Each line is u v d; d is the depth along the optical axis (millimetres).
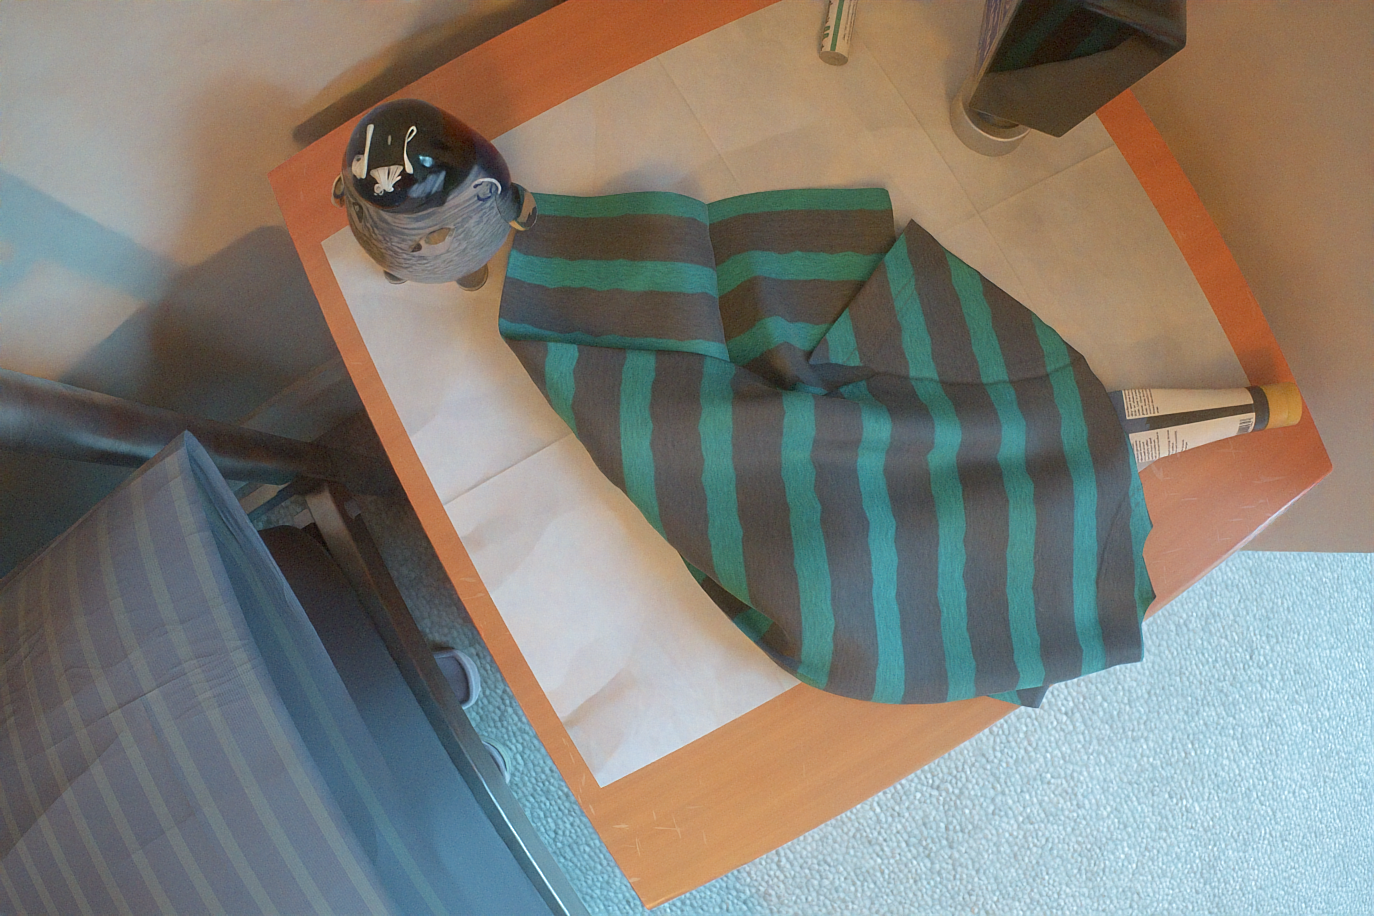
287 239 577
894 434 393
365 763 443
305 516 707
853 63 430
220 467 534
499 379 416
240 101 410
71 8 269
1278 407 391
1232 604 947
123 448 416
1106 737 935
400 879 432
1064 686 940
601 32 431
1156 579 409
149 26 314
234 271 569
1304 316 436
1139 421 409
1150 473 414
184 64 354
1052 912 917
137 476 373
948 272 418
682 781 402
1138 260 422
